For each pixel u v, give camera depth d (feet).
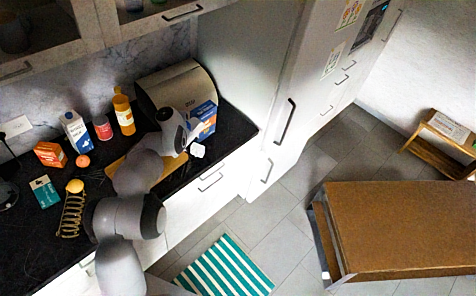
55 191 4.128
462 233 6.243
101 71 4.573
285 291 6.460
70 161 4.497
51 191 4.120
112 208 2.427
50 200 4.037
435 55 8.149
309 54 4.278
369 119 10.330
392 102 9.746
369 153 9.323
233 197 7.361
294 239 7.242
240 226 7.288
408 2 7.516
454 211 6.574
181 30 5.227
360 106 10.674
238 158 5.896
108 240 2.377
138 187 2.542
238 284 6.415
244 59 4.892
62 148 4.625
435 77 8.427
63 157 4.377
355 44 6.474
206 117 4.696
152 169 2.719
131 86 5.207
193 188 5.221
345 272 6.347
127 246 2.365
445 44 7.849
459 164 8.955
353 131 9.857
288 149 6.827
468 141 8.104
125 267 2.305
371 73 9.773
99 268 2.264
